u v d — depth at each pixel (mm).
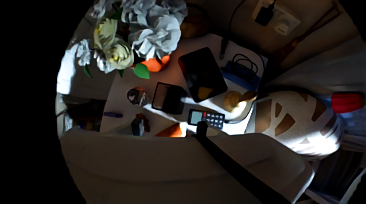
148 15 127
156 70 311
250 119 506
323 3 96
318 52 281
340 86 207
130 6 90
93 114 857
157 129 330
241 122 357
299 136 347
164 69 342
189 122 328
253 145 81
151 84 336
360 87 121
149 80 336
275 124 389
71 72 289
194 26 306
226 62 365
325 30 178
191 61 325
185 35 324
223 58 365
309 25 209
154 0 117
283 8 195
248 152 71
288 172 52
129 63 181
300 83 387
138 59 221
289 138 374
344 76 168
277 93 425
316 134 313
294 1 163
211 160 57
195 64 326
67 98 368
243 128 357
